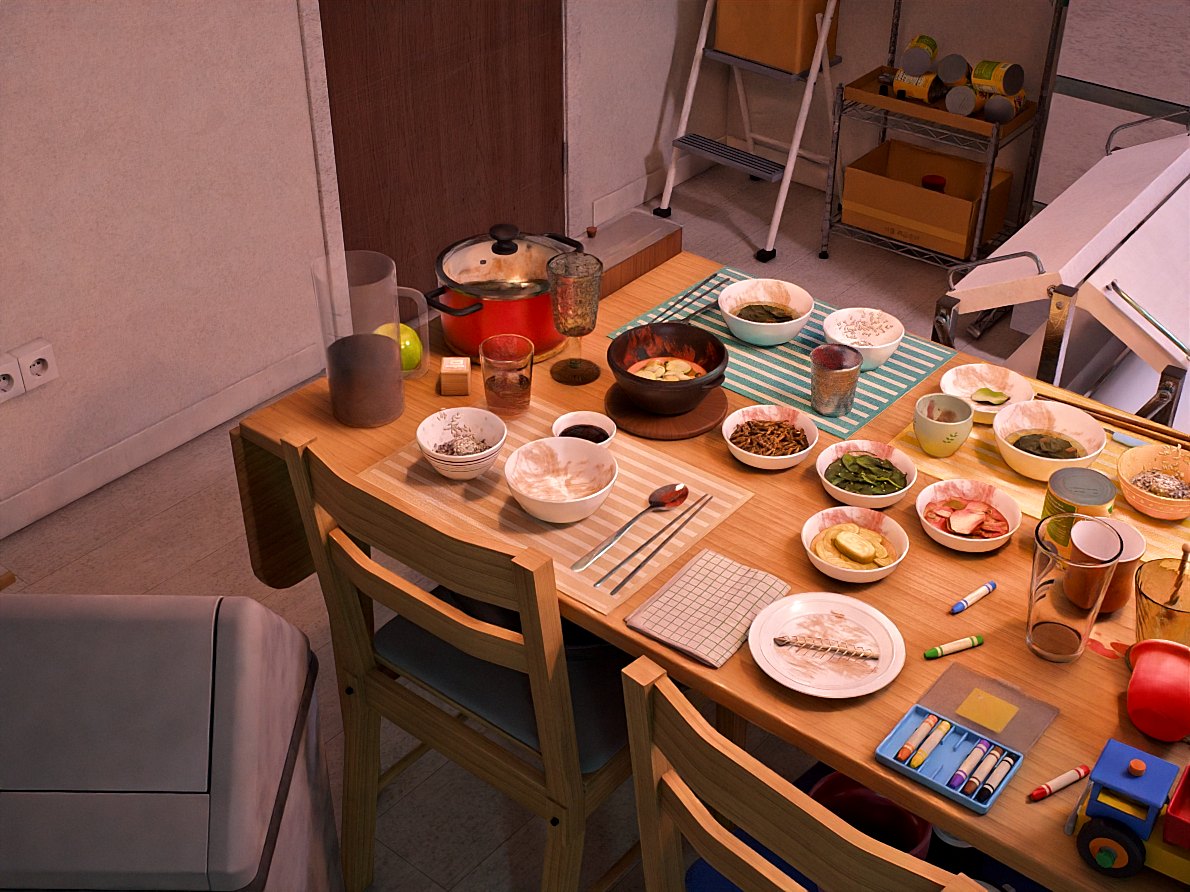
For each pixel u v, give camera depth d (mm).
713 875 1726
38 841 1480
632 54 4029
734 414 1951
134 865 1476
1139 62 3021
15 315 2831
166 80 2901
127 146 2887
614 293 2300
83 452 3076
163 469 3190
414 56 3400
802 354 2143
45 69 2692
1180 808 1344
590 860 2310
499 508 1832
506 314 2058
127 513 3059
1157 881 1359
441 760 2485
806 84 3847
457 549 1654
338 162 3337
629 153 4185
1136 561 1616
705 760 1403
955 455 1929
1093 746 1500
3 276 2780
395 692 2028
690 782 1444
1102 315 2123
